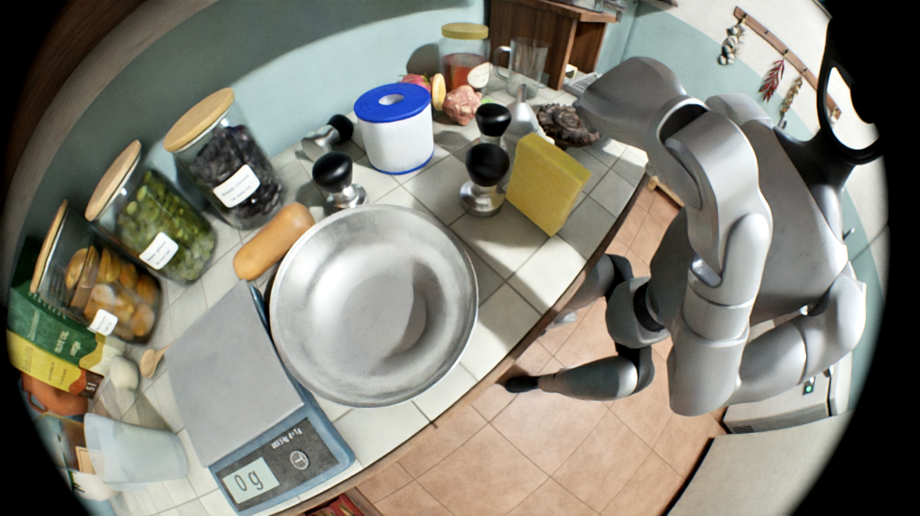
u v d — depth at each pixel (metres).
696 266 0.131
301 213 0.286
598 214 0.334
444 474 0.761
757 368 0.079
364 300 0.277
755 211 0.070
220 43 0.220
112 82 0.104
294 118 0.413
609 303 0.433
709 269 0.120
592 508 0.578
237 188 0.271
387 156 0.349
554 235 0.318
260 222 0.346
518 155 0.280
